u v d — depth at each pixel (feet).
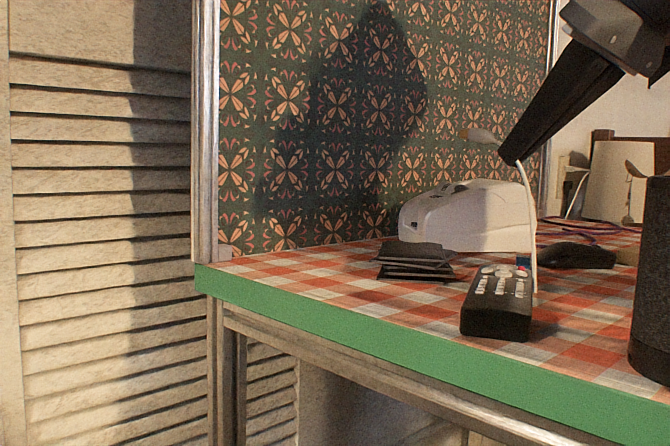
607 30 1.336
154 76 2.365
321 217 2.516
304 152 2.400
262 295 1.789
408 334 1.373
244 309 1.923
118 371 2.361
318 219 2.504
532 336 1.324
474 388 1.247
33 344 2.105
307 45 2.342
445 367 1.300
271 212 2.311
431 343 1.324
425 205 2.575
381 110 2.718
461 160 3.262
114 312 2.359
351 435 3.675
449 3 3.011
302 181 2.411
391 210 2.859
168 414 2.573
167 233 2.449
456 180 3.249
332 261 2.171
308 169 2.427
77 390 2.278
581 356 1.194
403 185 2.905
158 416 2.540
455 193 2.631
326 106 2.459
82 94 2.167
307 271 1.978
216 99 1.992
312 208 2.470
